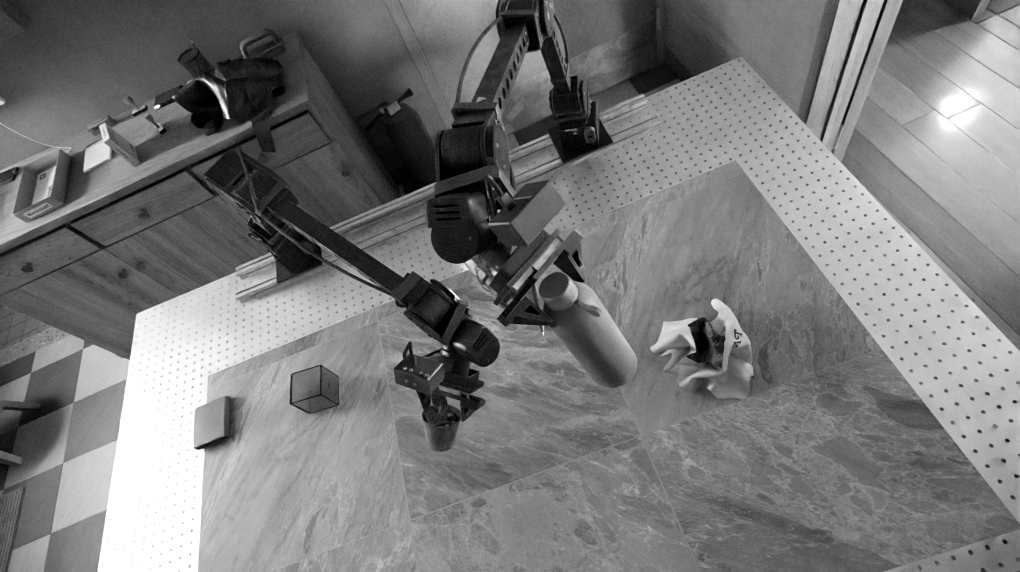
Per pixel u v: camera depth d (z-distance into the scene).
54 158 1.875
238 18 1.825
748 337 1.054
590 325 0.641
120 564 1.201
